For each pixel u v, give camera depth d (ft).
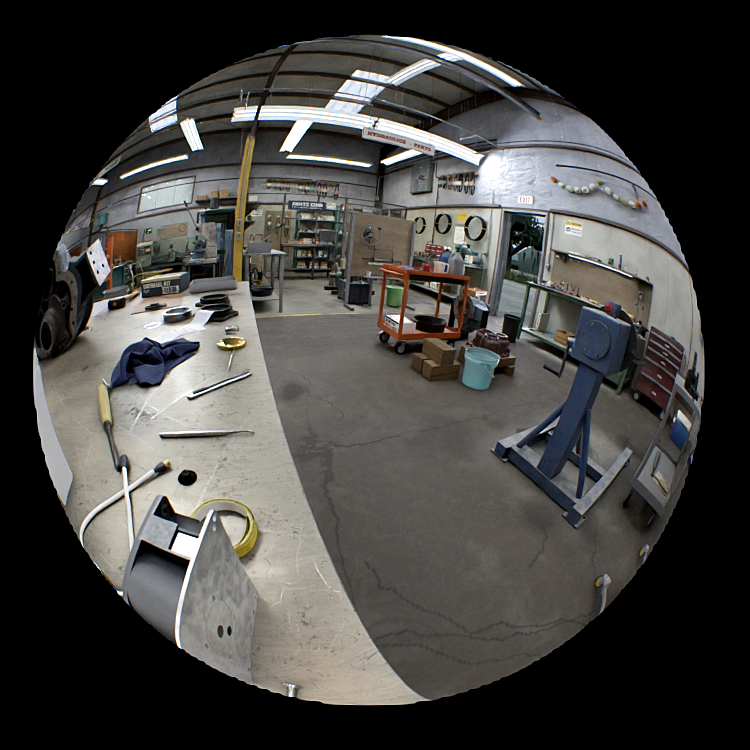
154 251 20.898
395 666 1.724
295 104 16.490
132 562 0.231
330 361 8.785
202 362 1.775
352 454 5.131
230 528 0.744
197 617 0.233
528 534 3.507
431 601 2.626
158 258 21.030
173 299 3.483
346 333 11.377
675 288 5.766
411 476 4.730
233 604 0.386
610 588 1.794
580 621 1.474
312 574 0.655
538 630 1.809
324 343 10.147
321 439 5.428
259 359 1.906
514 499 4.231
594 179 8.551
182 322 2.550
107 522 0.547
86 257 1.354
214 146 19.782
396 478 4.664
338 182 26.301
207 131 17.522
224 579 0.380
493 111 12.639
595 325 3.255
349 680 0.333
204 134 17.614
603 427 6.376
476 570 3.023
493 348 8.611
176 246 22.781
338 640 0.467
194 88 6.905
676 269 5.203
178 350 1.819
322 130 22.587
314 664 0.378
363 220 14.002
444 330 10.750
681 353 5.294
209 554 0.347
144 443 0.984
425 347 8.691
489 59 5.082
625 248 8.447
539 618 2.027
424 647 1.986
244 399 1.437
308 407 6.389
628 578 1.578
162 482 0.831
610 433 6.082
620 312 3.389
